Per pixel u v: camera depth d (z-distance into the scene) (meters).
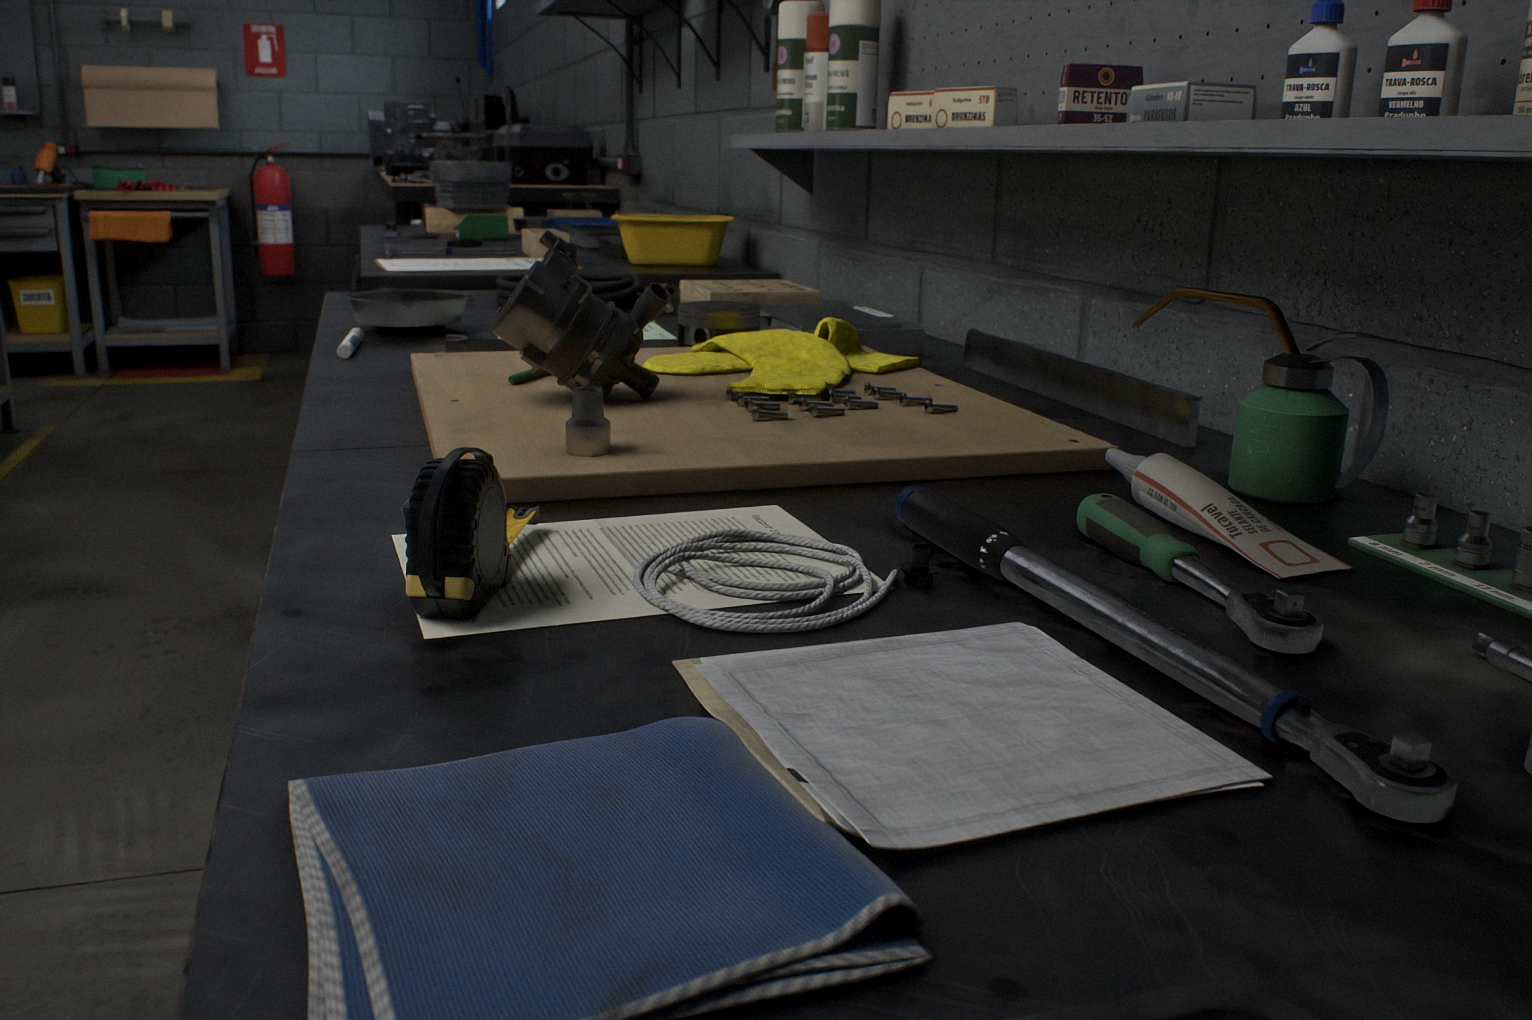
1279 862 0.403
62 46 6.164
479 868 0.378
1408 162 0.865
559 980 0.325
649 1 2.802
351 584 0.639
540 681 0.528
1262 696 0.488
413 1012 0.311
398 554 0.685
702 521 0.762
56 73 6.158
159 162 6.433
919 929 0.355
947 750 0.467
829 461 0.848
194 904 1.860
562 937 0.345
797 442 0.900
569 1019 0.310
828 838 0.384
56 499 3.952
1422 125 0.679
